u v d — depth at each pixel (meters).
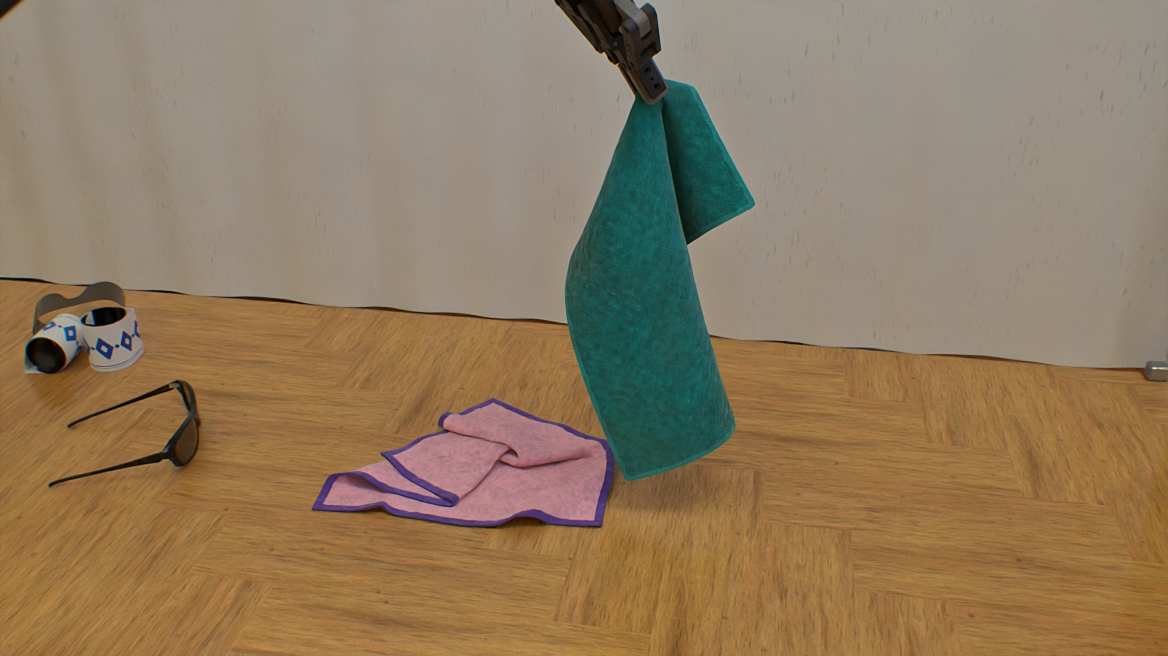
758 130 1.191
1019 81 1.123
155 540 0.969
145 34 1.279
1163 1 1.056
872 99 1.155
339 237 1.357
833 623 0.869
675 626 0.867
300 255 1.381
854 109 1.162
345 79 1.266
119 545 0.963
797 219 1.236
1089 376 1.226
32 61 1.329
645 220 0.875
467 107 1.250
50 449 1.103
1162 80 1.090
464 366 1.257
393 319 1.368
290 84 1.274
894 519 0.991
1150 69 1.087
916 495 1.024
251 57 1.274
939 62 1.123
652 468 0.965
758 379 1.225
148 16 1.268
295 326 1.352
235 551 0.955
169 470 1.069
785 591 0.904
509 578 0.921
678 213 0.885
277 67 1.268
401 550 0.956
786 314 1.293
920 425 1.135
